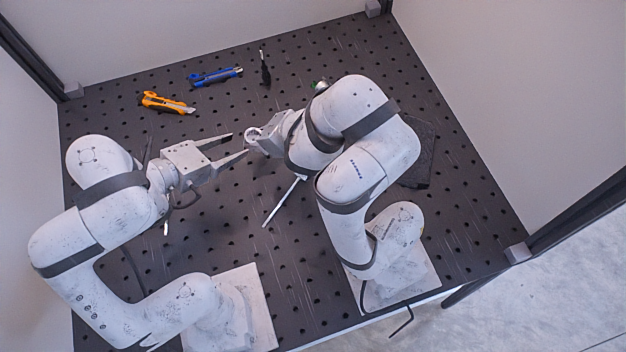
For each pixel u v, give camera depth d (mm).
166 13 1146
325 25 1357
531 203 965
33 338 803
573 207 779
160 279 988
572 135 780
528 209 983
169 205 826
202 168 889
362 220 590
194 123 1193
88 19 1087
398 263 869
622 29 622
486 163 1097
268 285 974
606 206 703
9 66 1040
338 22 1362
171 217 1060
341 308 945
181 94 1243
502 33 879
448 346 1624
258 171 1115
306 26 1356
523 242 968
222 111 1210
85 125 1200
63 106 1234
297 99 1222
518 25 826
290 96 1228
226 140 1015
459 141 1140
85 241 561
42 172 1030
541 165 890
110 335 626
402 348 1625
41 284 881
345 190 553
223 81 1269
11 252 819
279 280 979
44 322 851
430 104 1200
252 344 902
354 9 1363
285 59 1295
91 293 600
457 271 977
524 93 871
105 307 618
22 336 775
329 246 1013
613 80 662
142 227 597
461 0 982
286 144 785
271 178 1104
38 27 1061
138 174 606
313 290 966
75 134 1187
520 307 1684
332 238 646
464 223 1039
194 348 832
